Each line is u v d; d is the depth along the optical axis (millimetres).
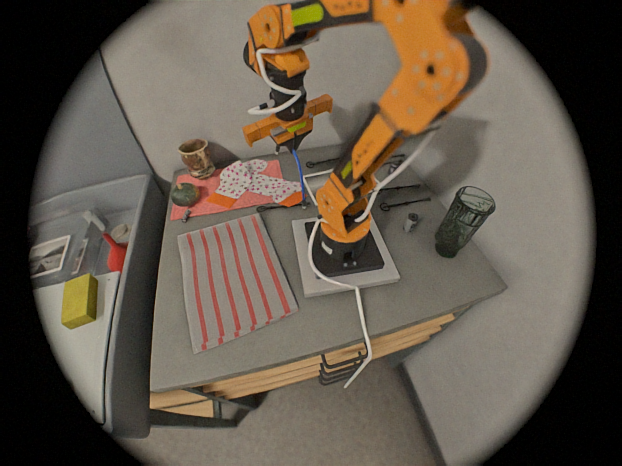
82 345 396
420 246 556
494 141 472
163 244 560
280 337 430
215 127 684
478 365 636
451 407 789
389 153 339
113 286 479
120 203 744
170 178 762
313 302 471
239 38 535
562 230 369
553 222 384
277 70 355
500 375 557
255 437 1004
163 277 504
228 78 597
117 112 562
